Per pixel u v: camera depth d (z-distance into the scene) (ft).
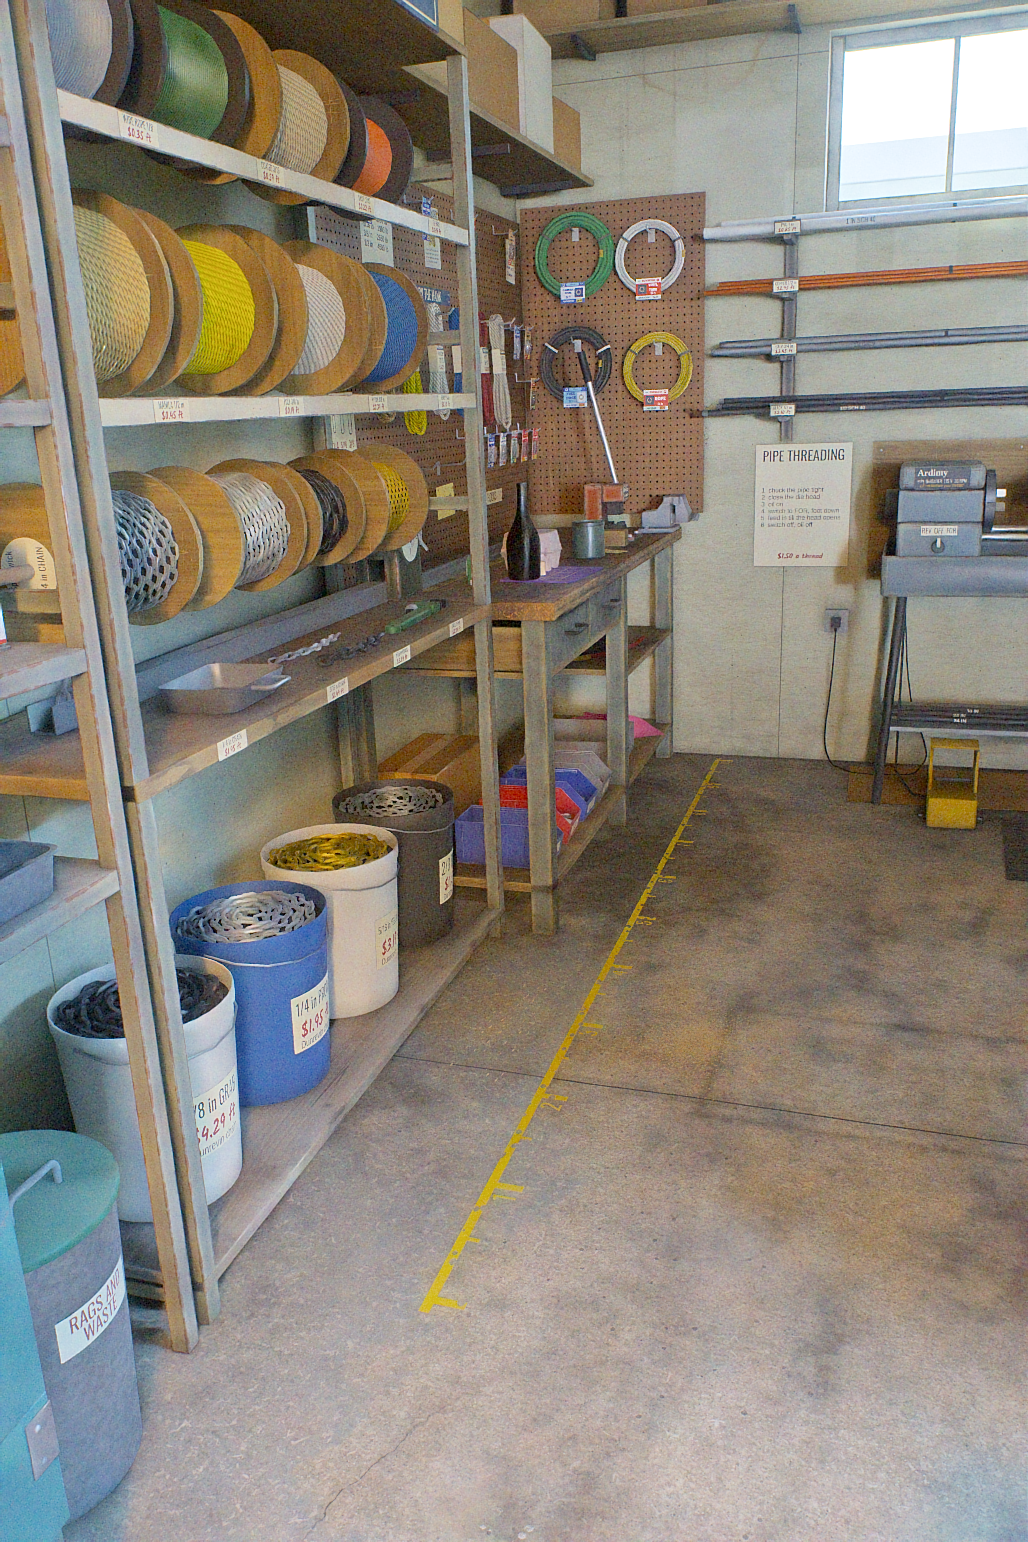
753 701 15.231
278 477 7.243
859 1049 8.495
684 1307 6.160
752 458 14.364
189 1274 5.942
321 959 7.632
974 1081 8.047
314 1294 6.358
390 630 8.531
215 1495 5.200
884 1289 6.226
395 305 8.464
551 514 15.258
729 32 12.982
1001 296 13.054
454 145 8.664
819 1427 5.414
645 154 13.749
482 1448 5.378
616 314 14.290
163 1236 5.790
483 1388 5.706
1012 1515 4.956
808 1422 5.443
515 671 10.166
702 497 14.605
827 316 13.652
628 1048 8.633
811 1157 7.321
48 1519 3.855
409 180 8.568
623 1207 6.940
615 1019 9.044
